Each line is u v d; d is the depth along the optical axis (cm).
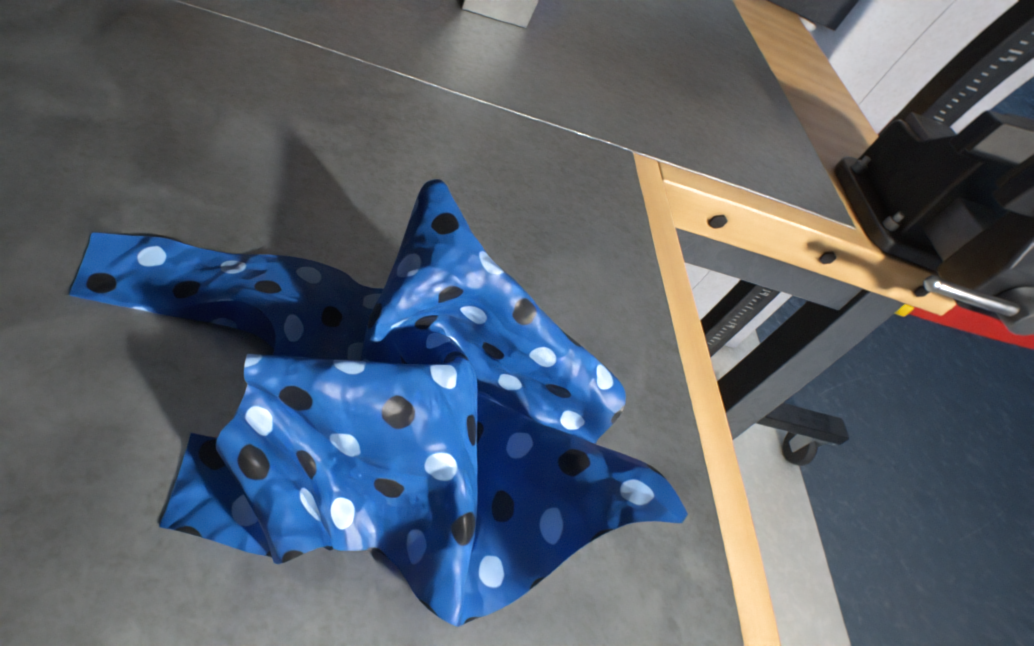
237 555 31.7
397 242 48.3
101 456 32.5
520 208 55.5
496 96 65.4
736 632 37.4
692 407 47.4
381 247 47.5
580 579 36.5
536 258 52.2
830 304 83.4
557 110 67.4
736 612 38.2
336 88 57.7
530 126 63.9
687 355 51.0
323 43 61.4
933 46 122.9
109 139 45.6
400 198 51.4
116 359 35.9
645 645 35.3
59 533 29.8
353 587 32.4
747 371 98.3
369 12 67.6
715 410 48.2
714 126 76.7
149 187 44.0
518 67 70.4
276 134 51.4
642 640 35.4
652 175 65.8
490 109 63.5
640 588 37.3
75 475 31.6
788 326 92.4
